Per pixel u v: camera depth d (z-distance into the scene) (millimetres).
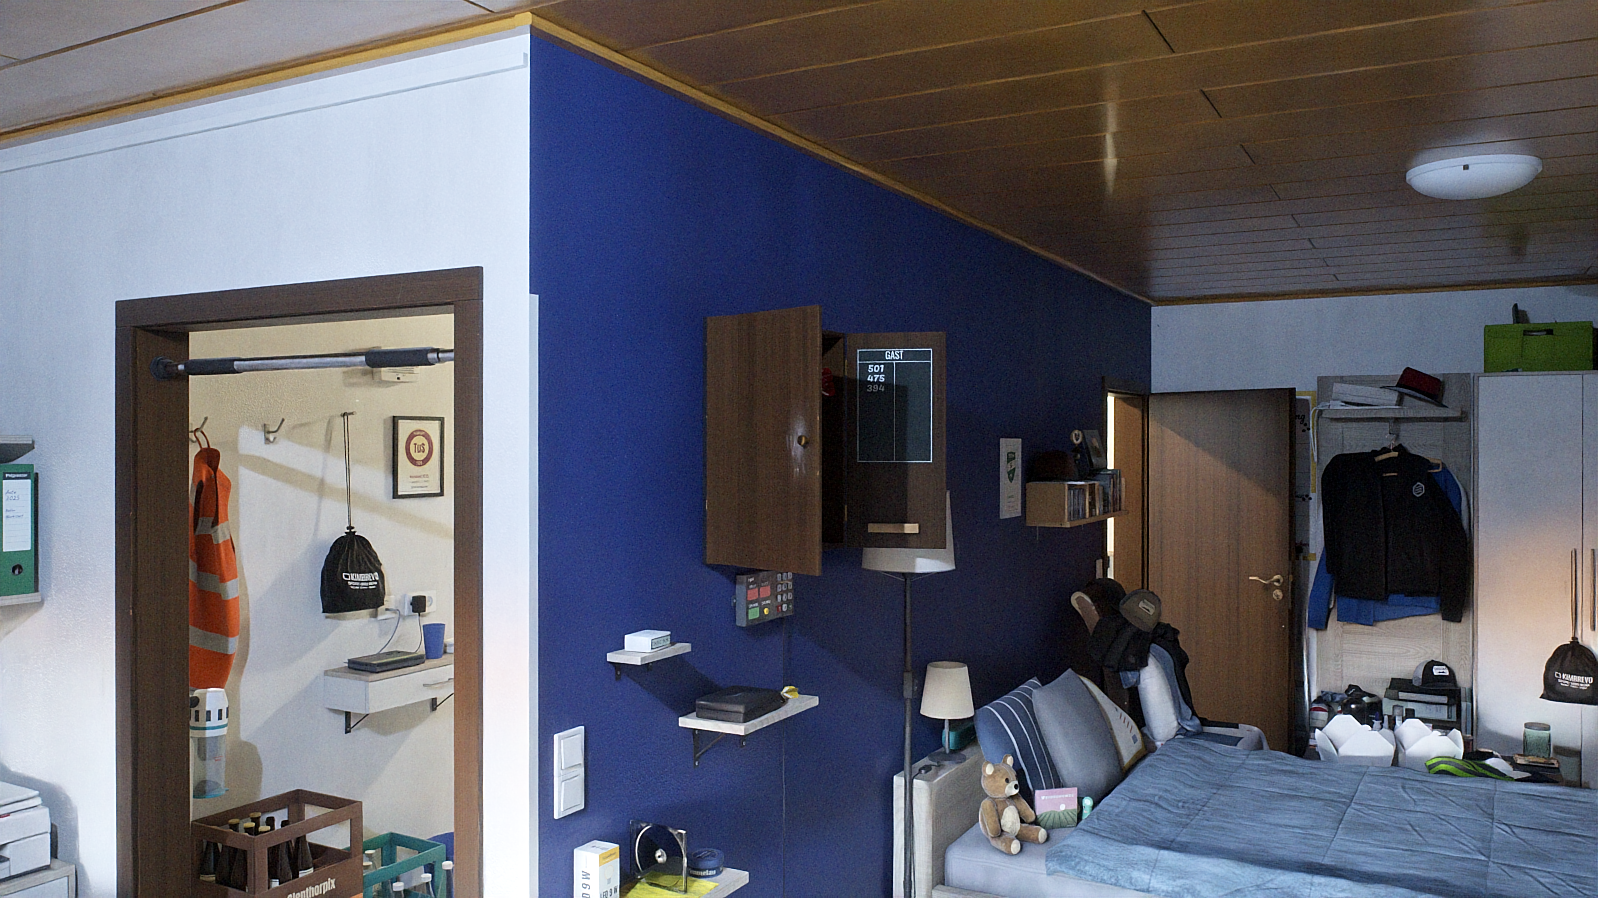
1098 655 4953
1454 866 3238
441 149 2313
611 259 2421
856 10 2149
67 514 2925
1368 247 4766
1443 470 5855
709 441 2704
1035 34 2274
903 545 3092
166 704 2848
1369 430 6145
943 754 3762
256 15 2169
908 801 3286
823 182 3230
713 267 2753
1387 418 5869
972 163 3339
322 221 2477
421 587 4412
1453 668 5954
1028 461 4778
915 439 3085
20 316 3028
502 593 2237
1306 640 6240
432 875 4235
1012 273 4604
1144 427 6547
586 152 2351
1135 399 6556
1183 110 2795
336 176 2457
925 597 3853
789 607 3004
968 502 4191
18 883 2754
